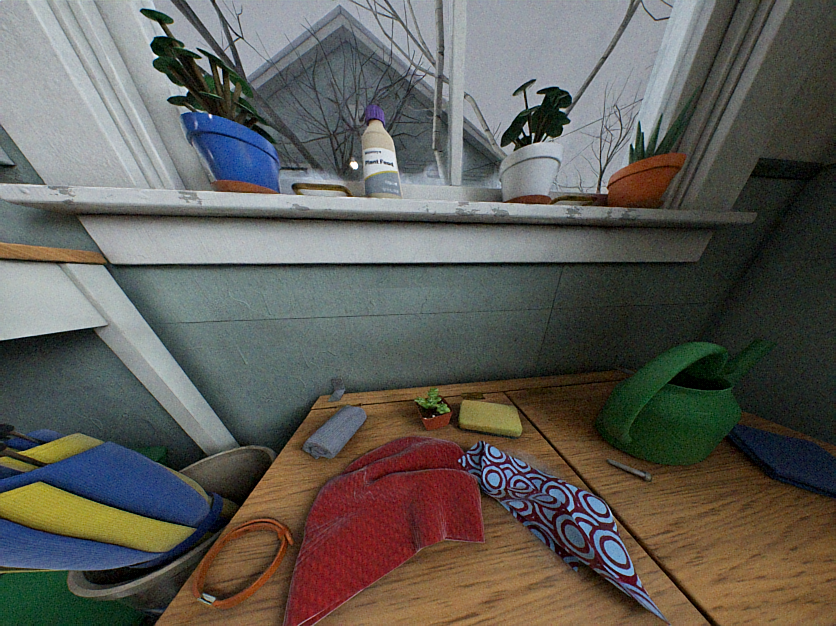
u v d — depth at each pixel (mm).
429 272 365
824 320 386
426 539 173
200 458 491
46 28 193
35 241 272
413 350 437
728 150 326
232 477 361
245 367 399
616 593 155
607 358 535
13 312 217
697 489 230
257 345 382
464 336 439
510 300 415
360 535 183
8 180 244
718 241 421
